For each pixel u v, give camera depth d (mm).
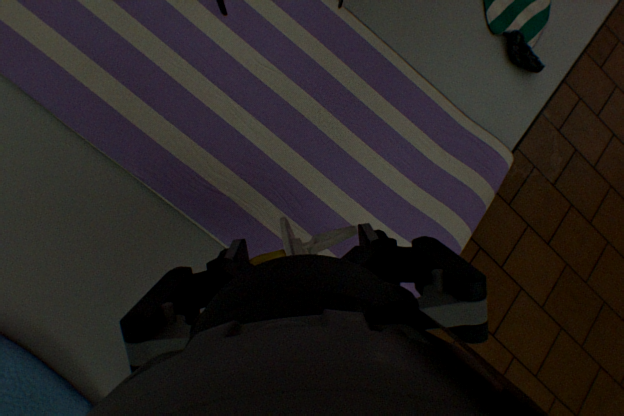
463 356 68
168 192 325
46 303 291
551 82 469
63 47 323
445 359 61
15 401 270
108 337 298
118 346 299
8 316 284
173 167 329
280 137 361
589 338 1544
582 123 1736
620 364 1563
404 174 389
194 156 336
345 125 381
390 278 214
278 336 61
